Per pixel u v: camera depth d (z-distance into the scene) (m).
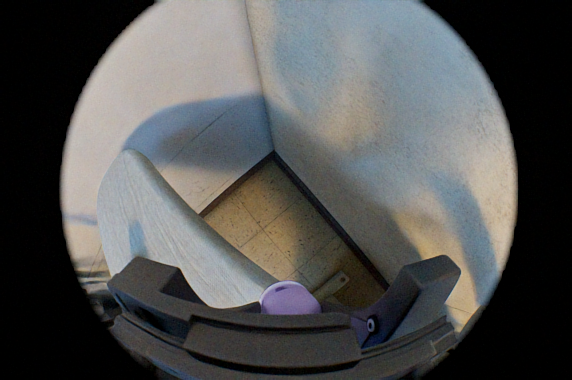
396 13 0.094
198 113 0.469
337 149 0.466
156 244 0.204
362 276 1.019
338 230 1.083
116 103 0.220
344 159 0.471
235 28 0.297
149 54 0.202
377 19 0.121
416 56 0.124
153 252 0.201
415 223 0.352
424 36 0.093
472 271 0.202
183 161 0.584
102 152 0.261
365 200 0.523
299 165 0.870
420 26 0.086
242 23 0.293
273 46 0.327
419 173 0.258
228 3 0.214
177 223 0.210
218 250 0.206
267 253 1.062
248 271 0.203
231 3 0.218
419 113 0.184
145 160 0.246
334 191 0.709
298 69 0.338
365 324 0.051
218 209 1.119
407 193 0.323
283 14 0.216
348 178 0.527
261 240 1.078
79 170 0.207
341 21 0.162
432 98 0.148
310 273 1.033
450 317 0.353
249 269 0.206
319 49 0.244
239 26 0.297
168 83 0.307
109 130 0.247
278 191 1.137
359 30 0.156
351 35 0.174
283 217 1.105
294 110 0.506
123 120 0.270
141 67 0.212
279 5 0.198
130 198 0.218
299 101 0.444
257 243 1.075
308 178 0.895
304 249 1.064
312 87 0.353
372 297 0.983
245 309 0.089
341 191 0.645
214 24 0.251
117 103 0.222
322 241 1.072
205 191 0.880
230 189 1.082
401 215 0.392
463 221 0.200
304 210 1.111
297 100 0.448
